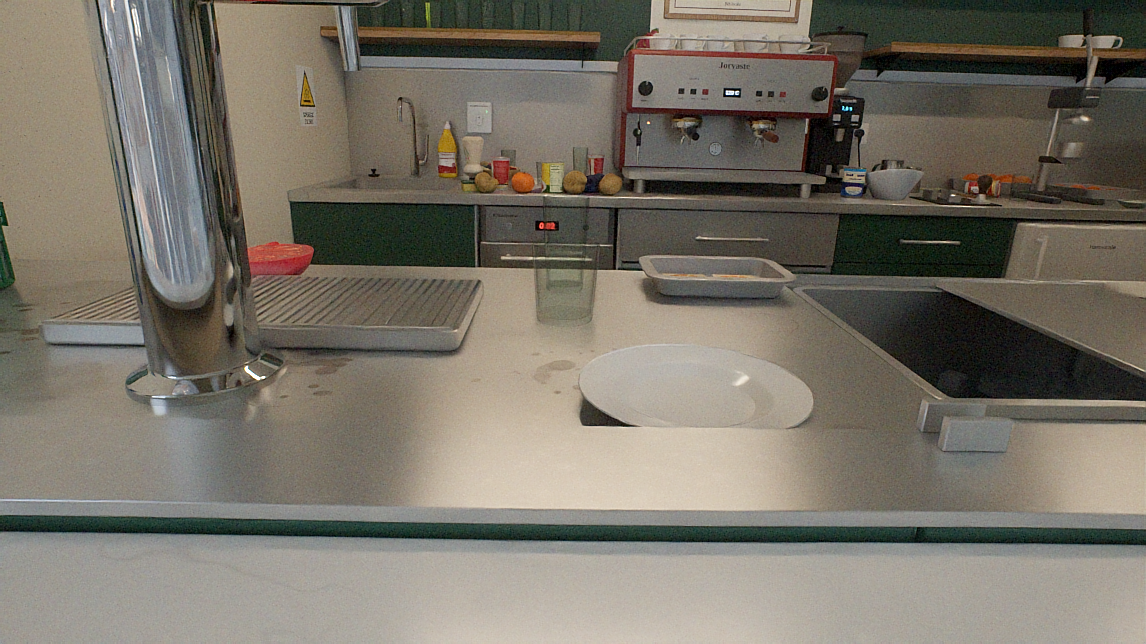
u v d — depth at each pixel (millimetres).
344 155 2554
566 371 558
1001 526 258
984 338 895
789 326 698
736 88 2072
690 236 2092
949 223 2088
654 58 2042
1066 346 901
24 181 1031
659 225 2080
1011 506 260
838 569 240
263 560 237
